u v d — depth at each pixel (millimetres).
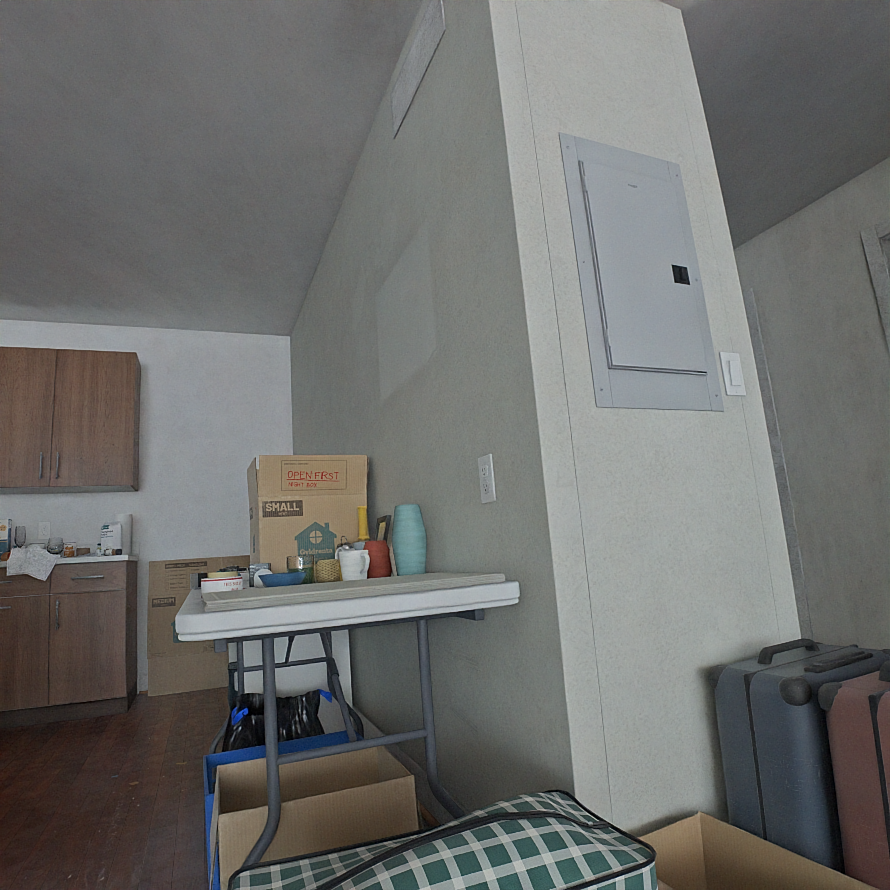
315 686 2523
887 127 2283
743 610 1314
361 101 2258
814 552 2846
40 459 3481
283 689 2471
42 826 1777
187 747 2559
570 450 1214
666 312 1384
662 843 1056
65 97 2080
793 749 996
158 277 3510
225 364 4400
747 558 1351
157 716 3134
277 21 1867
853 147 2409
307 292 3861
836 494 2743
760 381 3127
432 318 1747
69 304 3746
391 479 2125
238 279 3630
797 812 981
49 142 2298
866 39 1832
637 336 1331
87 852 1599
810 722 993
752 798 1065
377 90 2208
